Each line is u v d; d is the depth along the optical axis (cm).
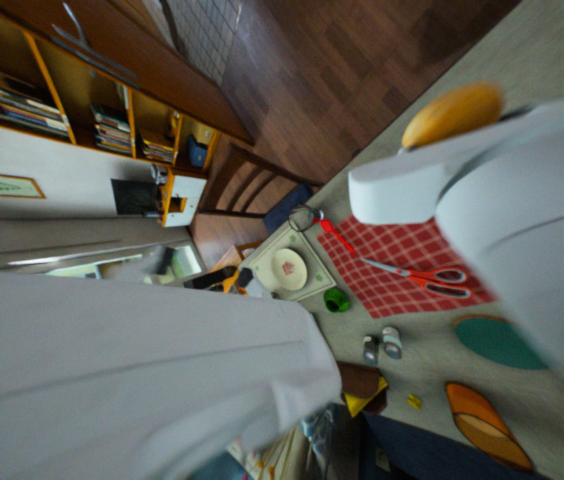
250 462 117.1
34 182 169.1
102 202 216.7
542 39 25.6
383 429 83.9
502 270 7.1
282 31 117.8
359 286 46.9
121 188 193.4
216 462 165.6
